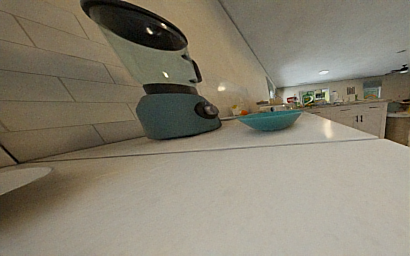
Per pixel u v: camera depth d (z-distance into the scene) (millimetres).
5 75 181
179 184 78
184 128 238
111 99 286
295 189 62
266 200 57
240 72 1196
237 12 1099
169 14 487
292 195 58
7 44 186
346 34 1661
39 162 181
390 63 3425
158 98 222
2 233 54
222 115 747
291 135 175
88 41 266
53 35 225
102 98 272
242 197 60
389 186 58
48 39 220
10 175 93
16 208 71
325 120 282
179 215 53
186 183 78
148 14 200
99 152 194
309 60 2516
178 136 236
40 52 210
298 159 96
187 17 586
